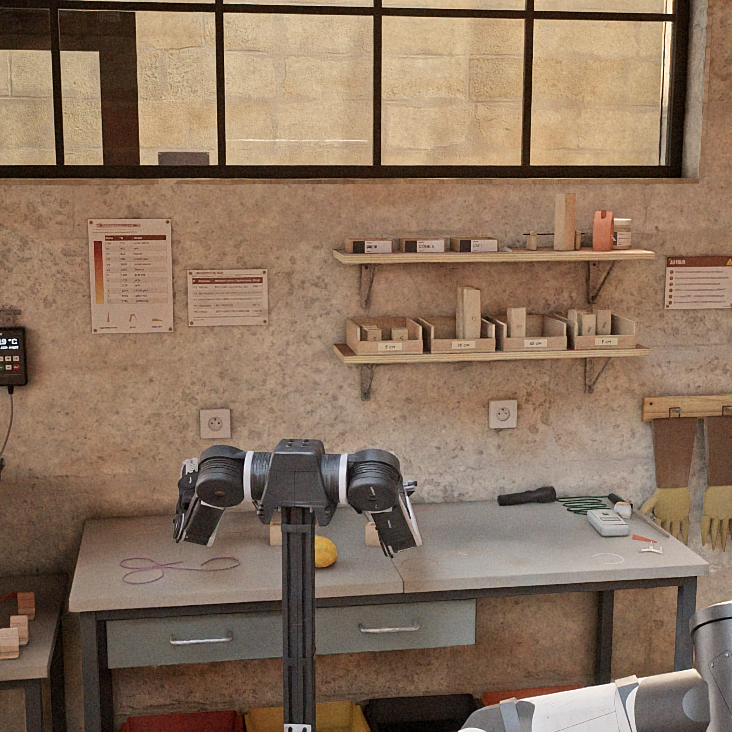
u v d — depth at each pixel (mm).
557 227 3146
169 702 3341
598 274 3330
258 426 3246
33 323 3100
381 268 3226
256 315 3187
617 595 3510
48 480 3179
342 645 2794
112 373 3156
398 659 3433
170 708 3346
